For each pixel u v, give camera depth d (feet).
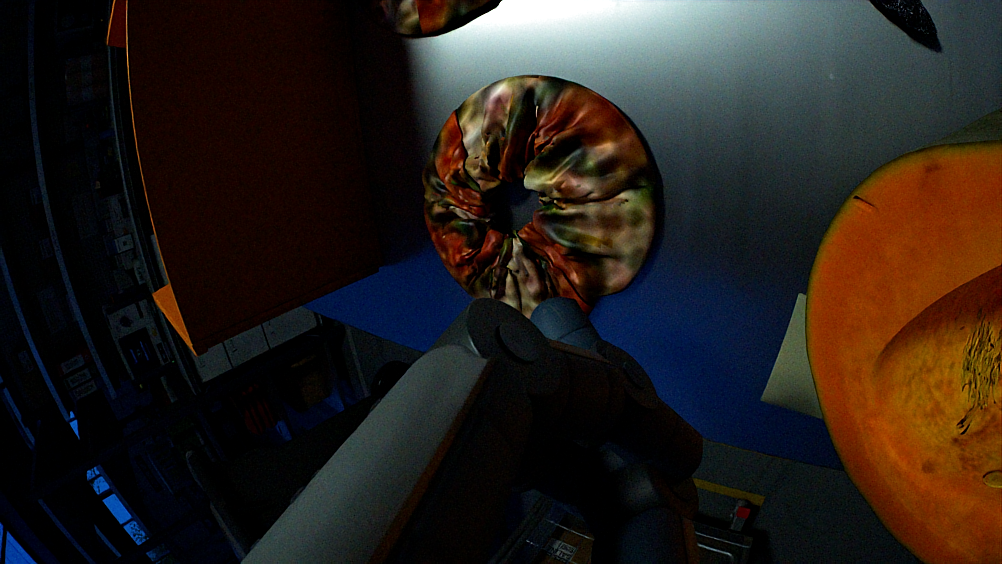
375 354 6.791
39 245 3.615
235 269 0.559
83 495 4.435
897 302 0.197
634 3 0.378
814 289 0.289
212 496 3.085
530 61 0.481
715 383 0.486
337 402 7.588
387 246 0.789
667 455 0.245
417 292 0.782
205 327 0.527
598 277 0.511
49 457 3.728
